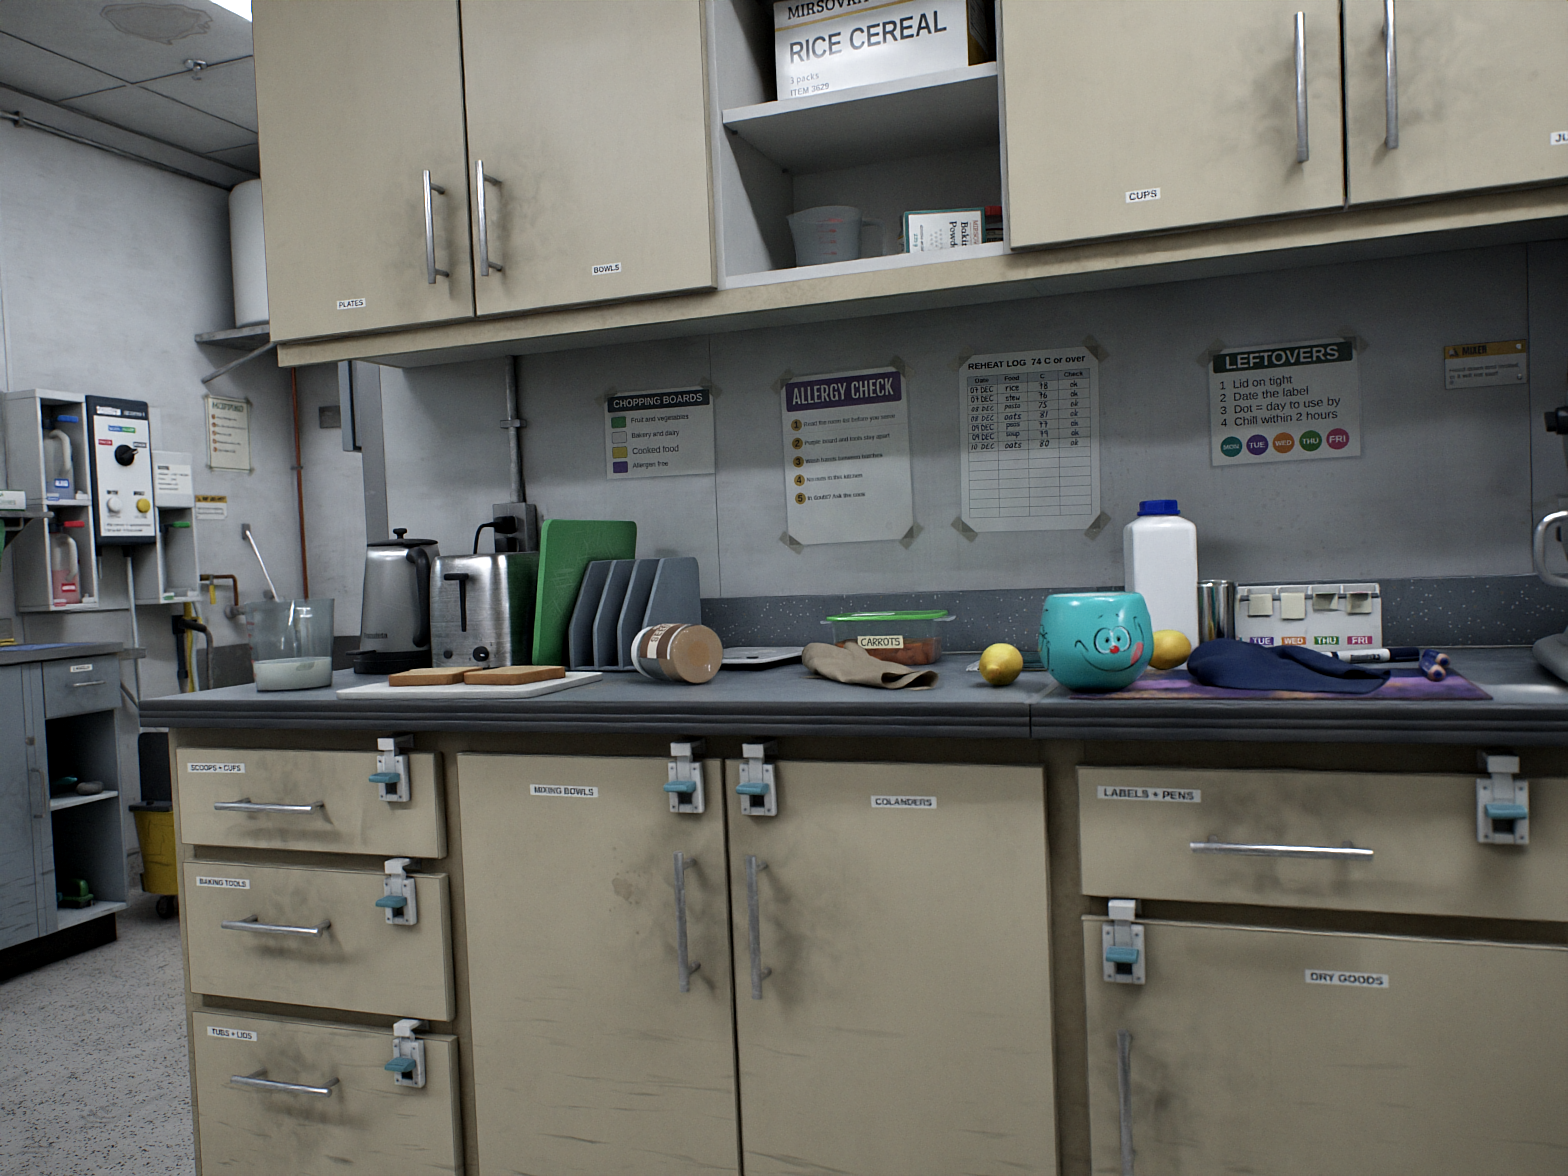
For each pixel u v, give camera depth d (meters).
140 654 4.189
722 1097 1.536
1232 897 1.311
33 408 3.880
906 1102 1.451
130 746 4.338
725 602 2.138
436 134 1.927
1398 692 1.285
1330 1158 1.290
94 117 4.251
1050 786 1.392
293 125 2.023
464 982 1.687
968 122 1.833
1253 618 1.696
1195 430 1.877
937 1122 1.439
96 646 3.669
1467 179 1.436
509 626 1.922
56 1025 3.085
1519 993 1.221
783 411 2.108
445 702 1.619
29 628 3.995
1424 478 1.771
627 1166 1.589
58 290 4.124
